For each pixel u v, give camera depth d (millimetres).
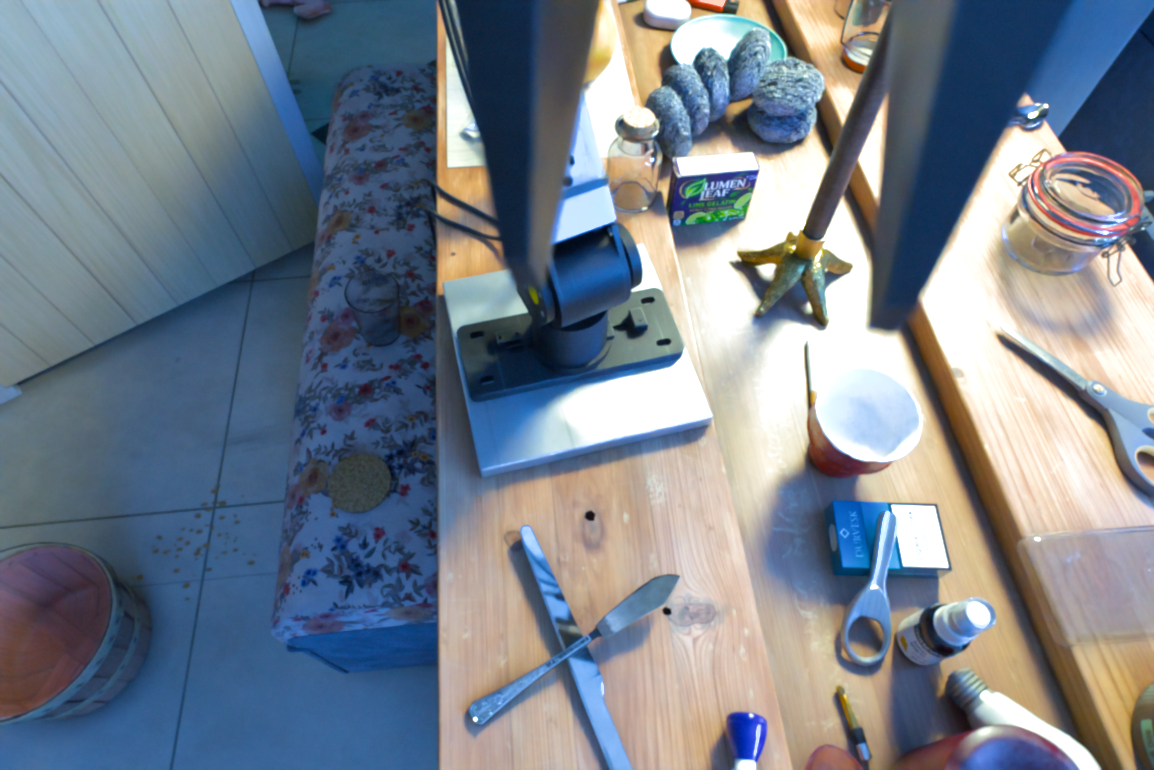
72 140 1261
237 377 1595
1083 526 555
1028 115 804
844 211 774
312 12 2265
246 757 1207
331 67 2169
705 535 548
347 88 1447
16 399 1560
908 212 98
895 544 558
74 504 1437
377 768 1201
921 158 95
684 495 565
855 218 769
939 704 519
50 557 1240
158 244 1509
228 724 1233
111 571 1206
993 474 580
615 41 783
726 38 927
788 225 763
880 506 574
